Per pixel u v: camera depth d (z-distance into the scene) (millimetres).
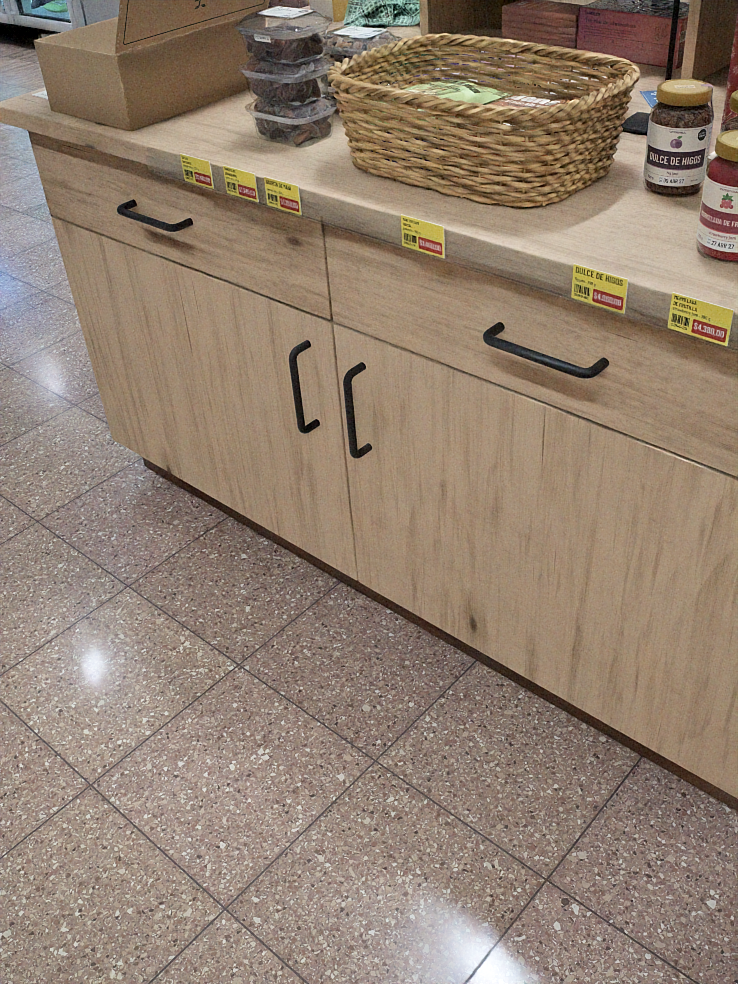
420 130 1107
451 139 1079
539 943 1233
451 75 1301
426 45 1286
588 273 964
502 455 1243
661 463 1072
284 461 1614
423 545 1466
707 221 947
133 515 1984
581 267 966
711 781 1292
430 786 1431
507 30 1696
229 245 1408
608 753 1455
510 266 1033
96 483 2079
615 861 1316
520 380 1153
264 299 1418
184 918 1291
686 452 1041
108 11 5021
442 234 1069
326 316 1340
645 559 1165
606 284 956
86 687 1626
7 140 4043
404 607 1594
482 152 1063
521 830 1363
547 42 1656
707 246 959
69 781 1478
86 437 2222
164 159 1354
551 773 1434
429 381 1265
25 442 2223
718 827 1344
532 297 1075
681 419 1023
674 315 921
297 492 1637
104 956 1255
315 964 1231
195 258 1484
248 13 1495
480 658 1607
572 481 1181
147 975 1232
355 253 1234
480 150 1063
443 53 1289
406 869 1328
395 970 1218
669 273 951
